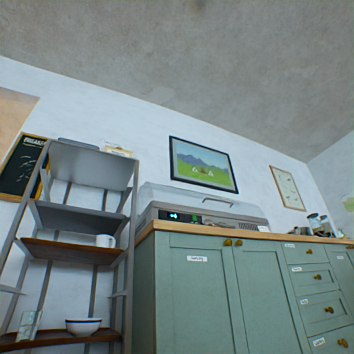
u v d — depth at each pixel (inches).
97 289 39.12
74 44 60.21
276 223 77.47
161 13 54.98
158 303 24.40
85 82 72.24
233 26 58.84
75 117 60.99
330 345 32.25
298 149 113.28
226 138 94.51
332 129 99.76
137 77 72.94
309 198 102.65
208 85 77.62
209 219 34.78
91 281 39.45
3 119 82.12
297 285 36.67
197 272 29.59
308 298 36.10
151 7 53.44
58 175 45.74
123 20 55.81
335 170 106.55
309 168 122.94
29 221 39.82
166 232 30.71
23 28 54.87
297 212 89.25
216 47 64.71
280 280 35.85
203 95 81.54
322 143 109.31
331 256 47.60
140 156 64.49
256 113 90.35
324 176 112.30
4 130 87.41
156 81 75.00
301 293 36.00
